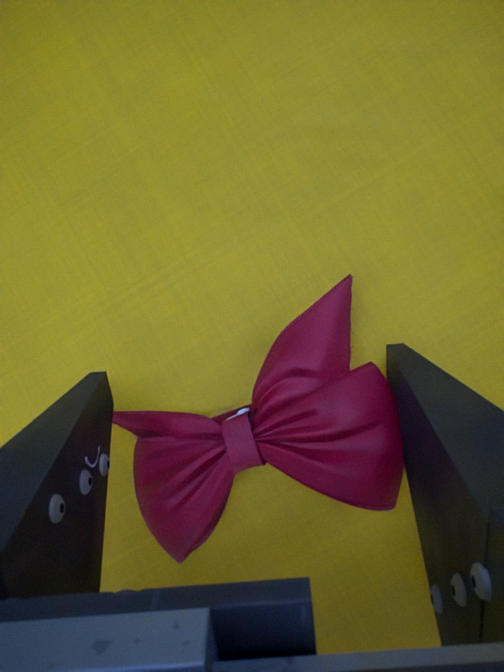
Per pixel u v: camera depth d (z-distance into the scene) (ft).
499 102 0.539
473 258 0.532
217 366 0.557
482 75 0.543
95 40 0.599
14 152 0.602
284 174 0.562
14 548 0.323
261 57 0.574
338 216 0.552
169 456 0.517
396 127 0.550
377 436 0.473
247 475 0.546
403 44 0.555
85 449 0.453
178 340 0.564
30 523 0.346
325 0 0.569
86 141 0.592
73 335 0.579
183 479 0.491
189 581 0.546
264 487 0.543
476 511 0.305
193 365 0.560
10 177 0.601
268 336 0.552
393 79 0.554
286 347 0.500
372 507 0.466
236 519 0.544
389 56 0.556
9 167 0.602
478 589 0.301
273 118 0.567
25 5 0.613
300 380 0.494
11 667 0.214
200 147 0.575
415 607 0.517
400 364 0.472
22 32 0.611
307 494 0.537
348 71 0.561
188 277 0.567
